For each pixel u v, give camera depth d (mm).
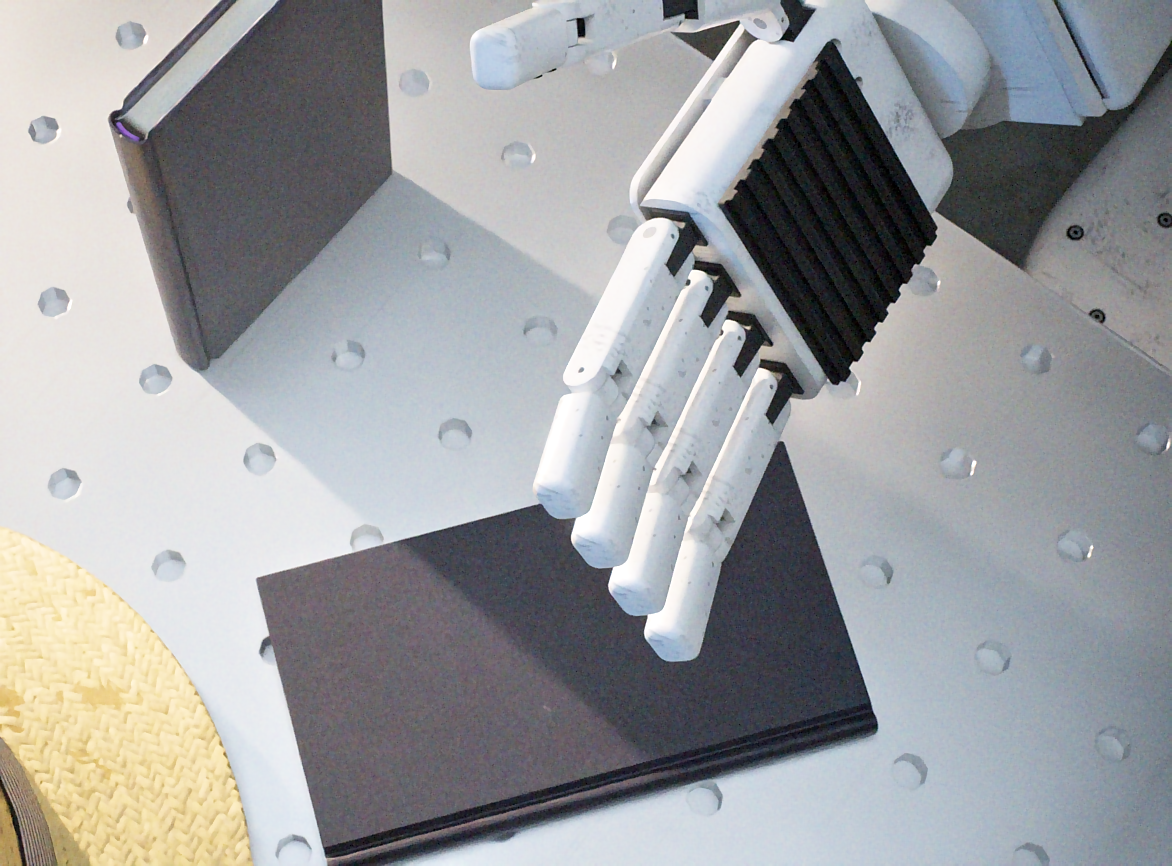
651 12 619
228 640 930
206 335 945
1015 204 1777
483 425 956
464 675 906
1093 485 942
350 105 904
